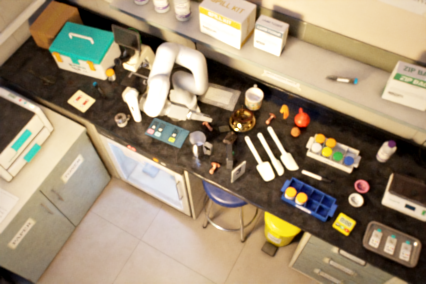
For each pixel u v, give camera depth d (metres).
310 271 2.394
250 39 1.826
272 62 1.757
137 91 2.014
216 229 2.749
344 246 1.802
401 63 1.520
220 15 1.703
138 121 2.172
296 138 2.073
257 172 1.994
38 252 2.436
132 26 2.408
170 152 2.073
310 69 1.729
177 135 2.114
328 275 2.285
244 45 1.811
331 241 1.816
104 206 2.870
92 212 2.853
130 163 2.786
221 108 2.184
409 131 1.918
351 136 2.062
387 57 1.650
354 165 1.948
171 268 2.641
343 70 1.717
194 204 2.569
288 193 1.871
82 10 2.513
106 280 2.626
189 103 2.109
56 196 2.351
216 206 2.827
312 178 1.964
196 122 2.150
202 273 2.616
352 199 1.896
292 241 2.683
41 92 2.299
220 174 2.000
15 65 2.405
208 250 2.684
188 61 1.752
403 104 1.620
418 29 1.489
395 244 1.791
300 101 2.125
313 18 1.693
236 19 1.684
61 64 2.333
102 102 2.244
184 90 2.011
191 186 2.328
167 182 2.824
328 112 2.080
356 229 1.835
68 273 2.660
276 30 1.659
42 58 2.420
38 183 2.150
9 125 2.088
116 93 2.268
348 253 1.811
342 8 1.584
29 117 2.097
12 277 2.667
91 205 2.783
